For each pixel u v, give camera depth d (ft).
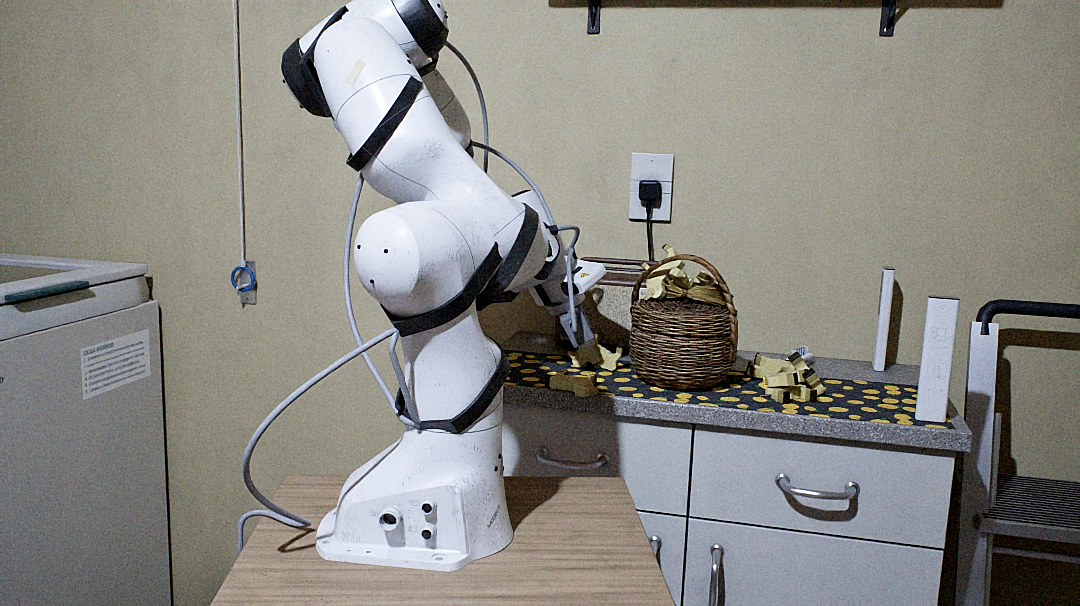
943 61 5.086
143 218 6.488
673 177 5.548
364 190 6.047
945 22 5.051
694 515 4.558
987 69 5.040
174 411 6.695
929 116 5.150
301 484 3.994
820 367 5.244
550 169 5.722
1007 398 5.298
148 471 6.515
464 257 3.120
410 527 3.330
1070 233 5.076
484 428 3.340
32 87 6.529
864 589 4.414
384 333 3.134
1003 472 5.371
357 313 6.208
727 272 5.564
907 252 5.297
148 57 6.267
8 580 5.351
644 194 5.485
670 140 5.516
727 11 5.316
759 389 4.717
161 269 6.521
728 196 5.488
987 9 4.991
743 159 5.432
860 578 4.410
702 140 5.471
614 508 3.850
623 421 4.566
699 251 5.584
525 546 3.469
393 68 3.357
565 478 4.167
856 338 5.446
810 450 4.365
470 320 3.194
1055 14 4.917
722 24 5.334
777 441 4.396
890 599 4.392
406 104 3.297
